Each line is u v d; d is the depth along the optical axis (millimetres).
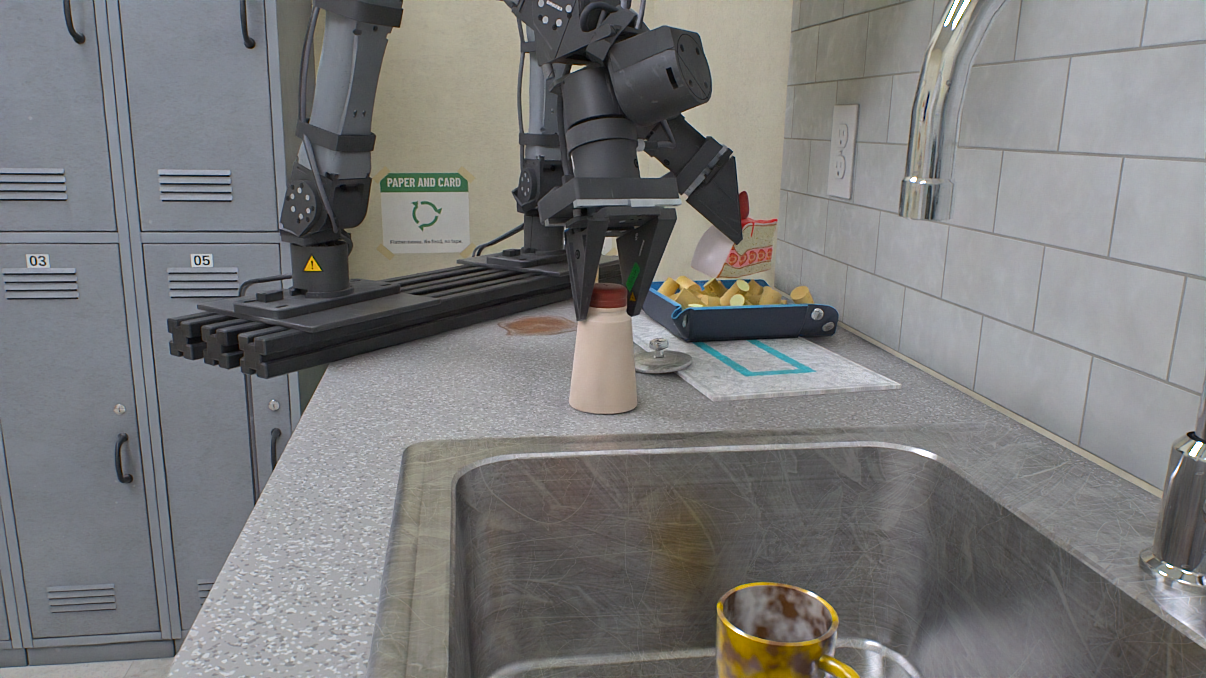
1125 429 658
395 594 469
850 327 1128
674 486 699
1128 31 648
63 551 1847
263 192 1742
